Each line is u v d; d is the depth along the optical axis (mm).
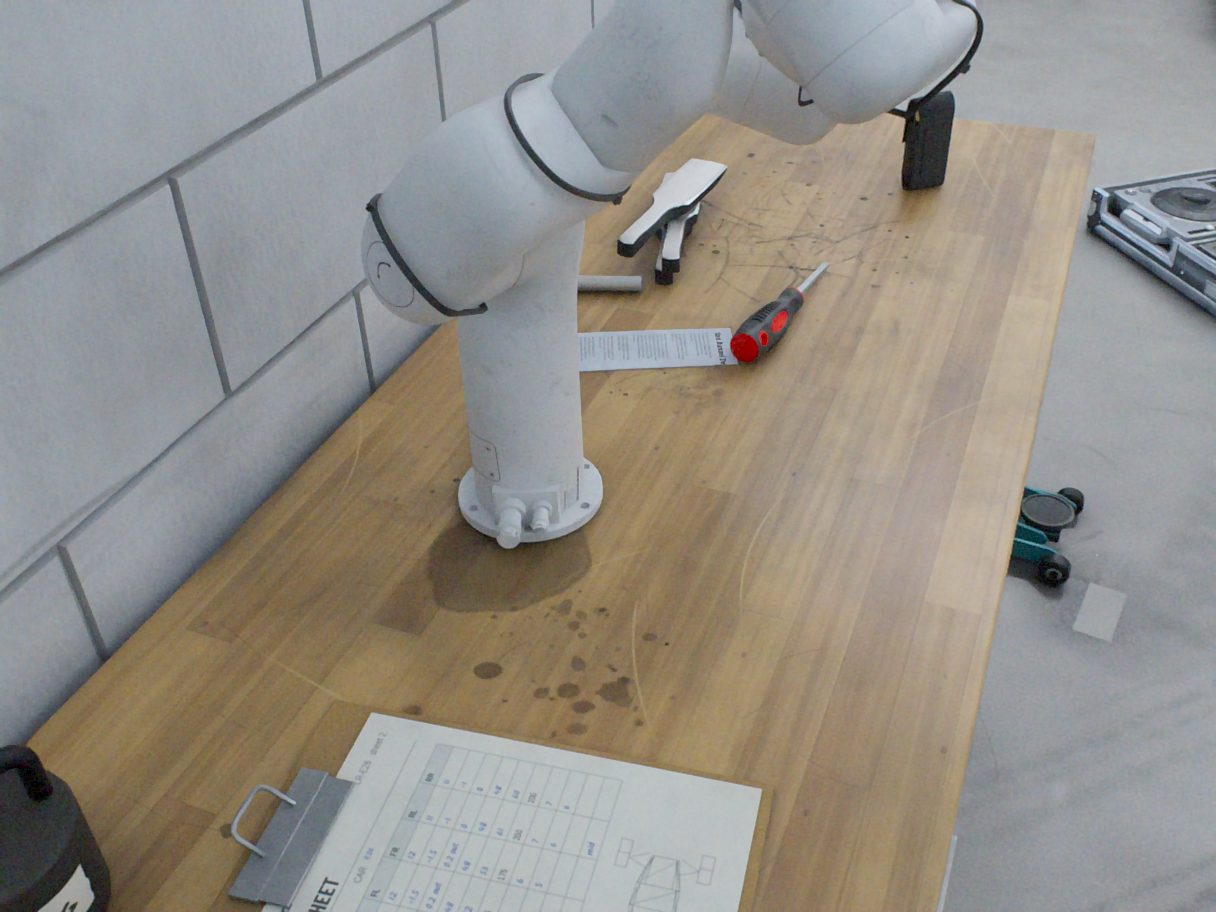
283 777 814
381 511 1042
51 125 776
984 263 1378
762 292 1337
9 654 836
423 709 860
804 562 976
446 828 771
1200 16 4945
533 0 1380
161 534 962
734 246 1428
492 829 770
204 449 990
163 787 810
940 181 1540
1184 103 4177
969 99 4258
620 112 720
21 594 835
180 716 860
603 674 883
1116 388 2770
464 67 1263
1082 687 2044
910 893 732
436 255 776
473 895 732
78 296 828
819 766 811
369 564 987
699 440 1115
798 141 1044
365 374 1204
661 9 667
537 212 730
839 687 867
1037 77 4419
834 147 1660
